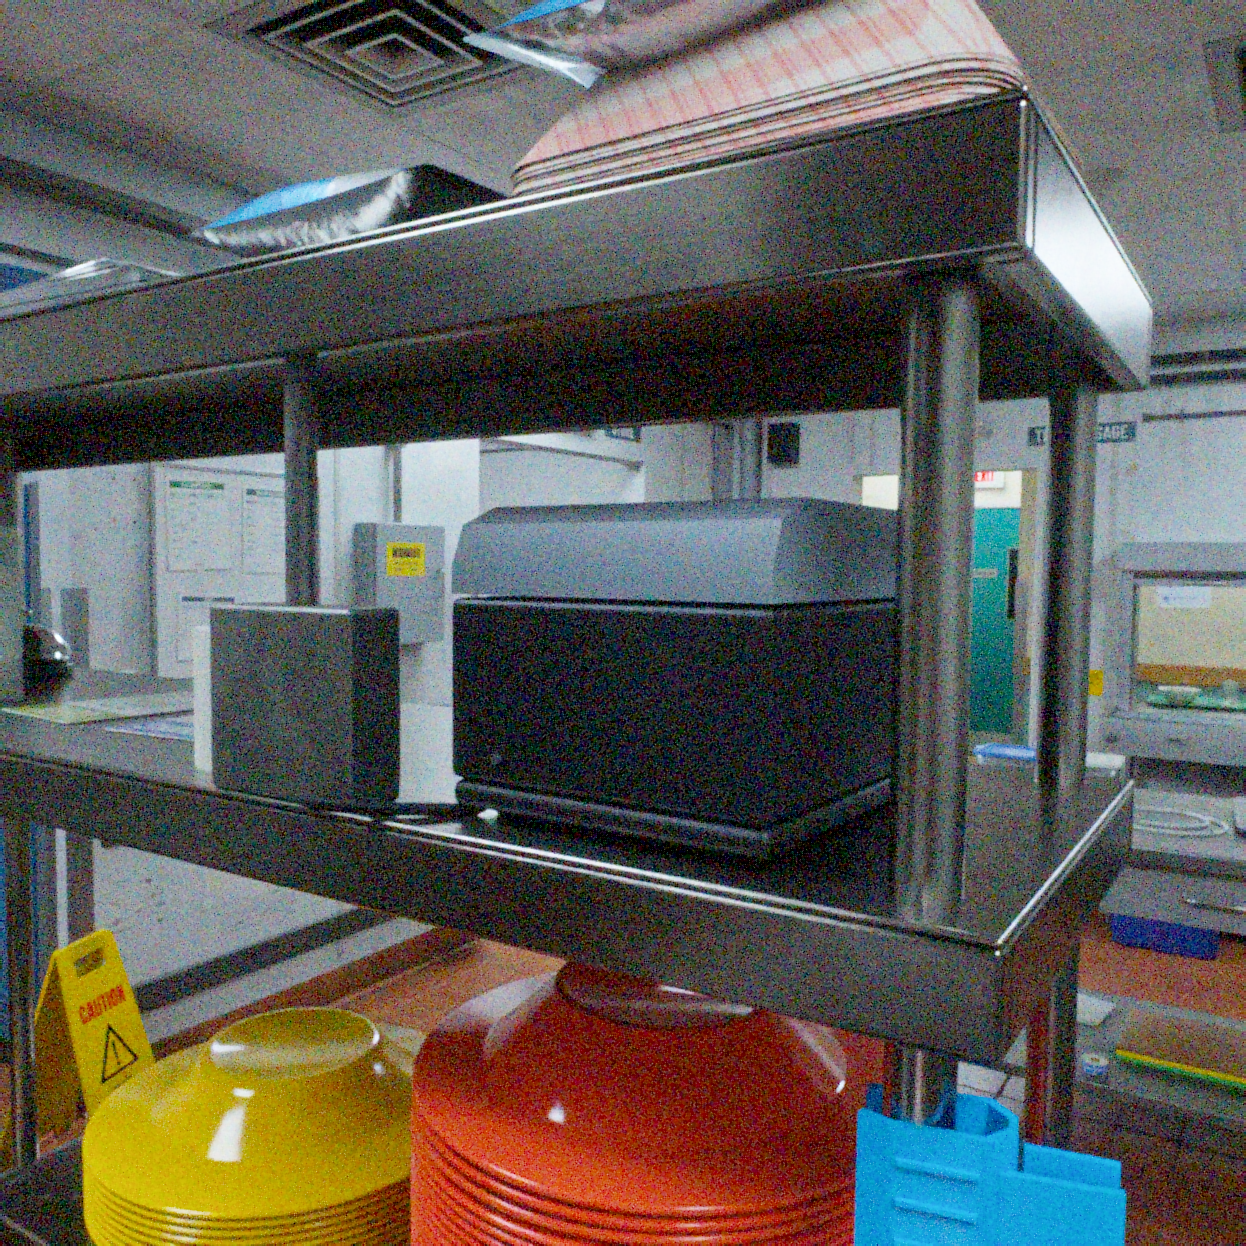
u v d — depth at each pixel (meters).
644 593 0.412
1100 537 5.218
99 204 2.827
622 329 0.628
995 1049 0.328
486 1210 0.464
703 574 0.397
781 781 0.395
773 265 0.357
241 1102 0.670
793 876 0.390
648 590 0.411
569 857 0.414
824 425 5.964
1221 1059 2.798
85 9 2.250
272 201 0.516
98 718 0.750
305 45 2.365
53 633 1.030
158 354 0.540
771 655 0.382
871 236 0.338
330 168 3.159
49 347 0.593
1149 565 4.952
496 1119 0.492
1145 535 5.109
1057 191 0.350
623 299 0.389
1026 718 7.208
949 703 0.352
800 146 0.351
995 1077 3.309
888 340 0.628
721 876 0.389
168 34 2.354
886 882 0.384
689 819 0.406
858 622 0.445
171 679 1.016
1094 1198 0.343
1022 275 0.342
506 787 0.459
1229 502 4.913
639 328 0.624
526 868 0.425
